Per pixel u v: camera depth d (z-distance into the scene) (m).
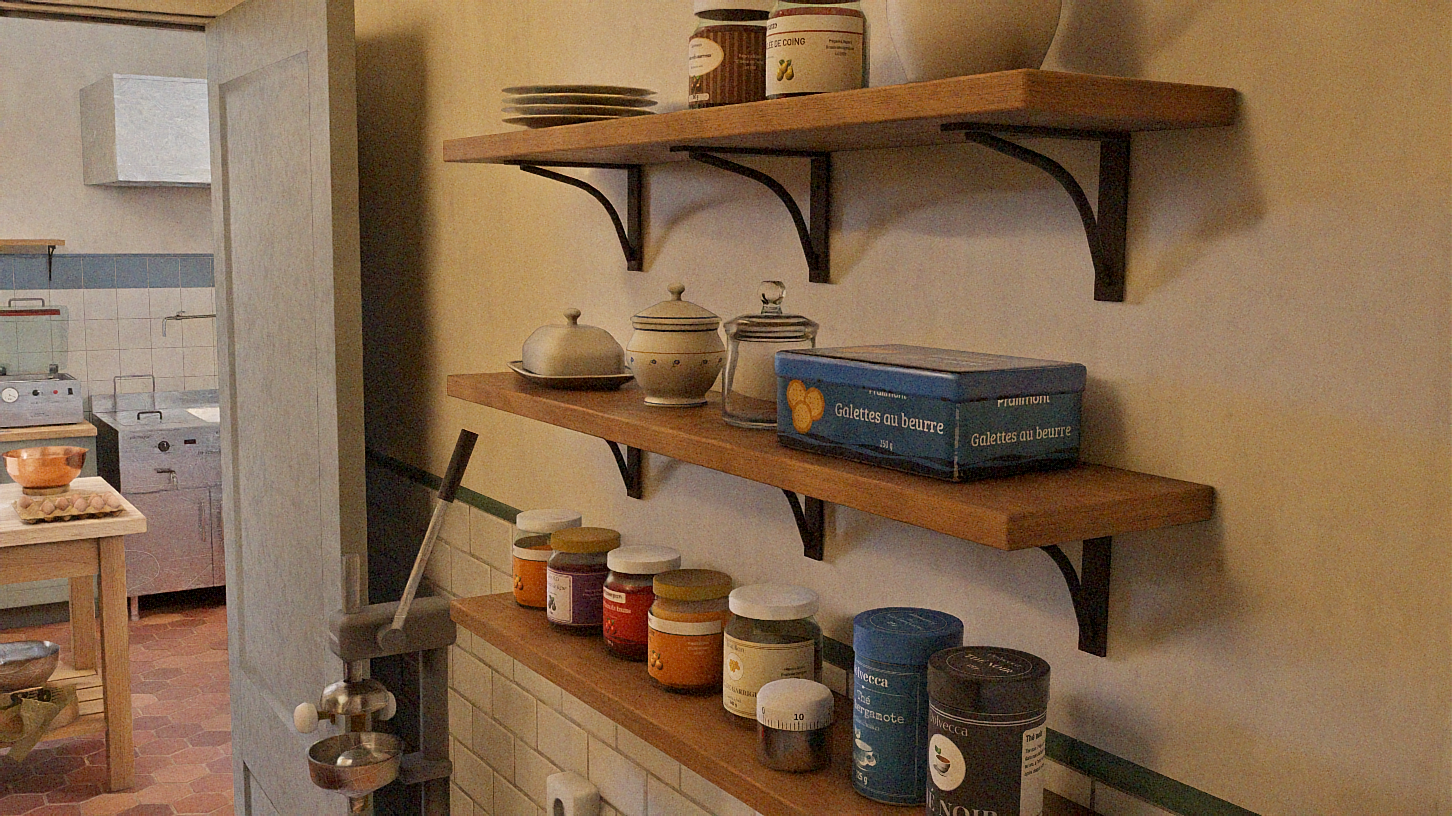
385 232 2.291
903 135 1.039
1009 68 0.941
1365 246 0.845
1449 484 0.810
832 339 1.296
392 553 2.346
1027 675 0.949
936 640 1.039
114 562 4.486
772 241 1.368
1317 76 0.865
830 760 1.135
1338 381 0.866
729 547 1.468
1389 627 0.847
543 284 1.805
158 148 6.122
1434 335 0.812
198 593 7.018
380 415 2.368
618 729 1.696
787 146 1.194
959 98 0.856
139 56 6.882
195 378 7.196
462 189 2.009
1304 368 0.885
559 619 1.487
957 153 1.140
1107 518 0.890
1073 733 1.072
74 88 6.744
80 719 4.596
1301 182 0.879
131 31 6.850
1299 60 0.875
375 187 2.318
